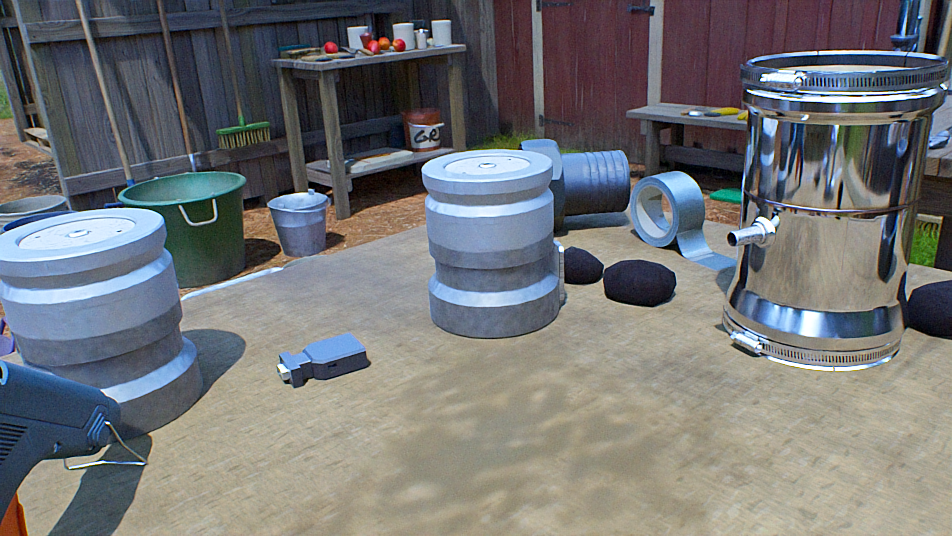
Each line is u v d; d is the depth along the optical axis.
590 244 0.886
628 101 4.902
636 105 4.863
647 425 0.527
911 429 0.505
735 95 4.330
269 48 4.298
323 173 4.319
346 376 0.617
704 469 0.477
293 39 4.384
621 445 0.505
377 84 4.845
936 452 0.480
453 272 0.665
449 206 0.640
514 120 5.771
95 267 0.504
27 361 0.540
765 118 0.559
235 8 4.076
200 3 3.982
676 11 4.479
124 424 0.541
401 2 4.775
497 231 0.632
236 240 3.398
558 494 0.462
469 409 0.558
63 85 3.641
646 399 0.559
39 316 0.506
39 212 3.335
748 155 0.591
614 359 0.619
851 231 0.544
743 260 0.616
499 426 0.534
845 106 0.510
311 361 0.609
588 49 5.025
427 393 0.583
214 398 0.595
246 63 4.227
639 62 4.753
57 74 3.613
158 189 3.541
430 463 0.498
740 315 0.619
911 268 0.764
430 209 0.658
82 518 0.466
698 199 0.831
